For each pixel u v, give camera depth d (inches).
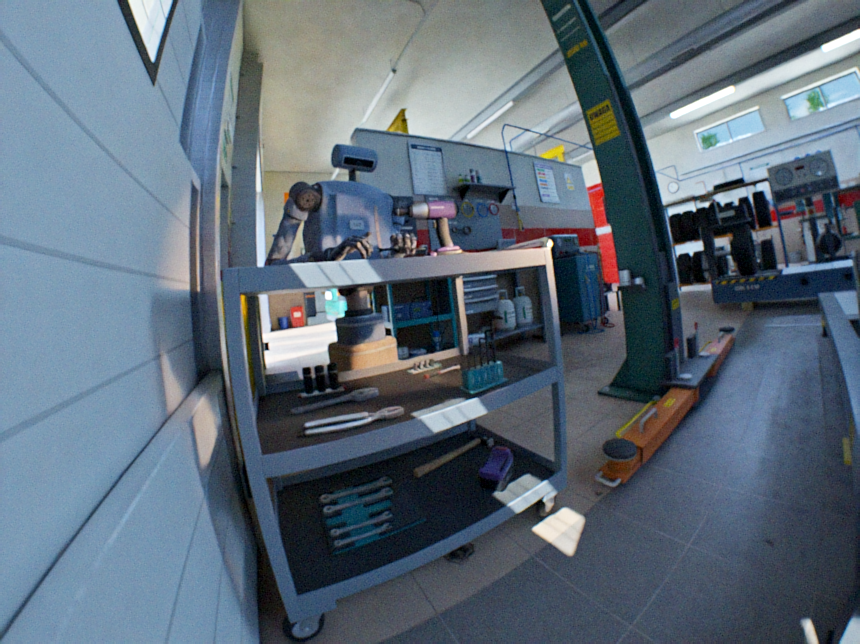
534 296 140.36
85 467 7.00
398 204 57.91
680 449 32.59
